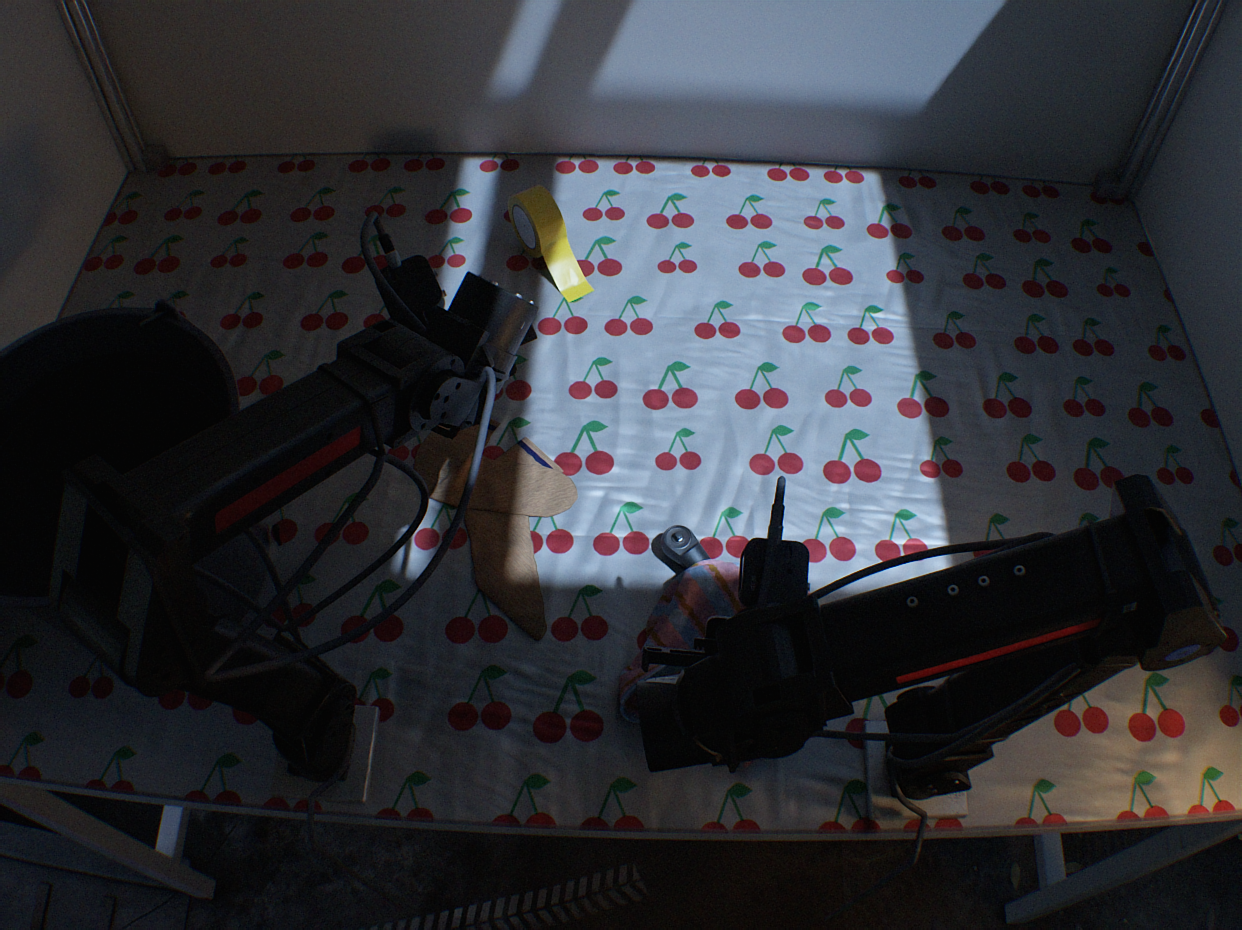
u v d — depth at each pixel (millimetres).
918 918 1584
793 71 1211
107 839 1212
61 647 919
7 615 936
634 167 1322
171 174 1317
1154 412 1106
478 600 963
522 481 1035
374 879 1612
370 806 847
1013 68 1183
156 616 500
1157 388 1127
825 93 1237
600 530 1009
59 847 1521
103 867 1529
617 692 912
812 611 563
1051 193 1319
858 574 675
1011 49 1159
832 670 541
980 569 540
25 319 1092
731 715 566
